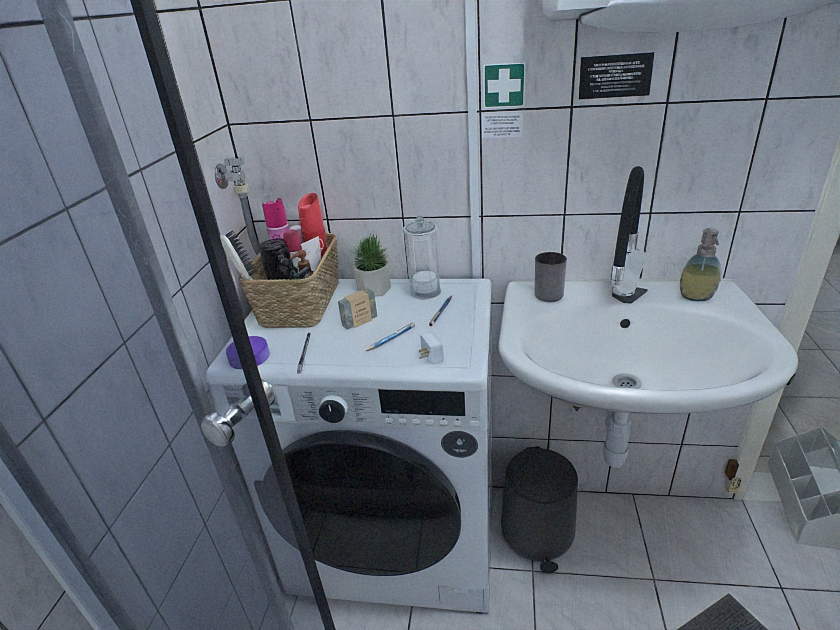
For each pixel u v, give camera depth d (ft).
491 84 3.875
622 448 4.493
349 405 3.667
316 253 4.280
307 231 4.270
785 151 3.843
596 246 4.427
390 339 3.852
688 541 5.343
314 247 4.258
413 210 4.478
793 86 3.618
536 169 4.160
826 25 3.408
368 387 3.557
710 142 3.883
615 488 5.881
